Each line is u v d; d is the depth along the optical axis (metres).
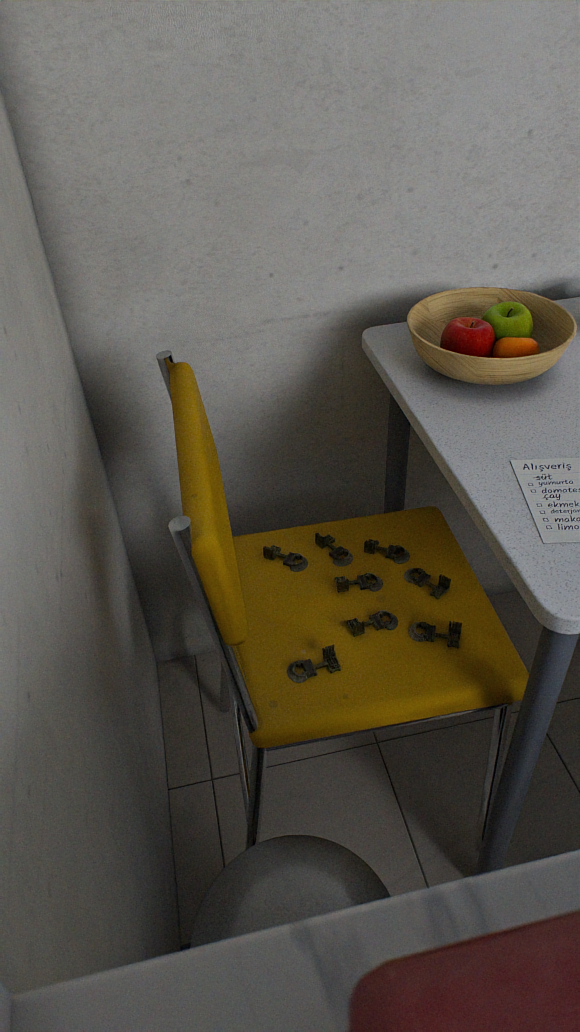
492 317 0.993
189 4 0.852
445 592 1.053
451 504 1.474
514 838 1.256
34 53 0.850
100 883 0.640
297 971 0.322
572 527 0.759
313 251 1.073
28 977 0.413
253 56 0.899
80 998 0.318
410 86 0.960
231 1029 0.307
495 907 0.339
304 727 0.900
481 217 1.097
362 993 0.225
